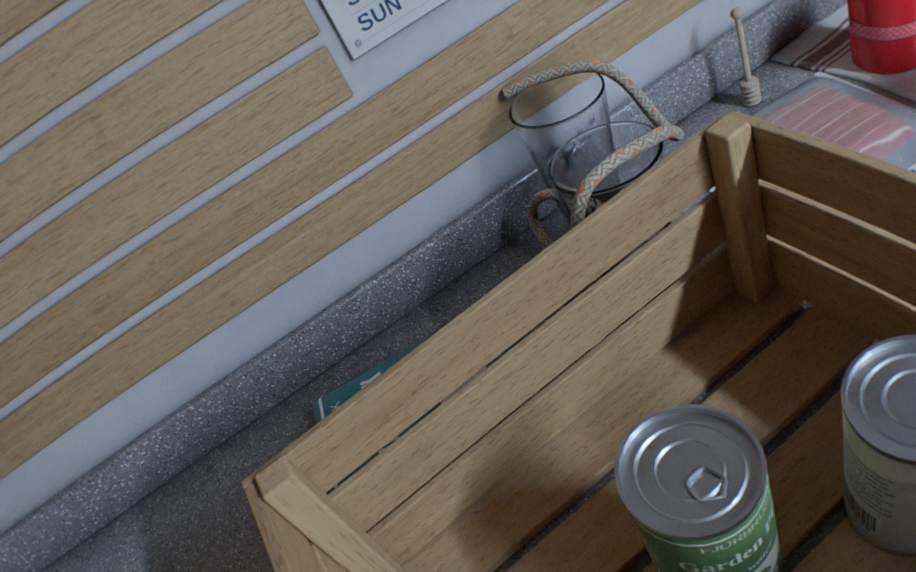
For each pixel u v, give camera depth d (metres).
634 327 0.517
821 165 0.418
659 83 0.727
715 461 0.356
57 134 0.504
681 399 0.512
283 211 0.614
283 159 0.592
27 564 0.650
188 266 0.598
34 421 0.599
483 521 0.506
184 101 0.535
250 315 0.652
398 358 0.653
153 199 0.559
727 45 0.743
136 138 0.532
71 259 0.551
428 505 0.489
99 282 0.570
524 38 0.641
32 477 0.627
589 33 0.670
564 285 0.460
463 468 0.490
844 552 0.396
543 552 0.472
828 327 0.506
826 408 0.463
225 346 0.656
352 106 0.601
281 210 0.612
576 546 0.466
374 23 0.571
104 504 0.660
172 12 0.502
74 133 0.510
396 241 0.686
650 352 0.541
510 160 0.702
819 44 0.763
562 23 0.652
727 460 0.354
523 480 0.517
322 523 0.414
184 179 0.563
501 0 0.618
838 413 0.457
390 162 0.638
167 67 0.518
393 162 0.639
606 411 0.530
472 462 0.492
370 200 0.647
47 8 0.462
